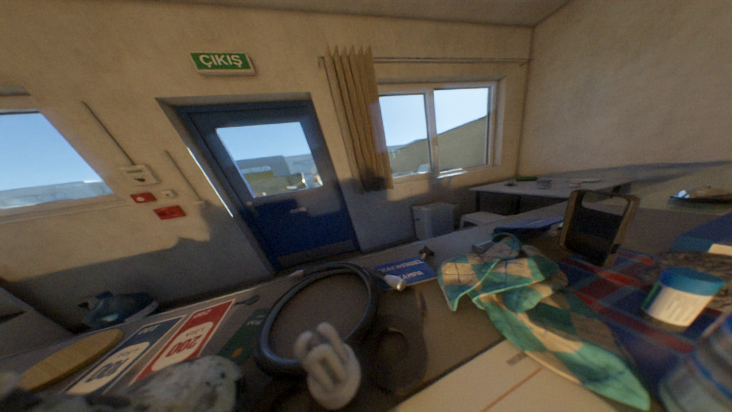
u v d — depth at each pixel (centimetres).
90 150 100.0
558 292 21.4
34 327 109.2
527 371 15.3
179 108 114.1
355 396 15.0
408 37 127.3
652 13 103.5
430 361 17.3
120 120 99.5
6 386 8.0
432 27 129.7
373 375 15.9
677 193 44.1
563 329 17.3
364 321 20.4
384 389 15.2
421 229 172.7
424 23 127.3
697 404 10.0
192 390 13.1
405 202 175.1
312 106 135.3
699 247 23.8
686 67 99.8
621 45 116.3
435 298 25.0
